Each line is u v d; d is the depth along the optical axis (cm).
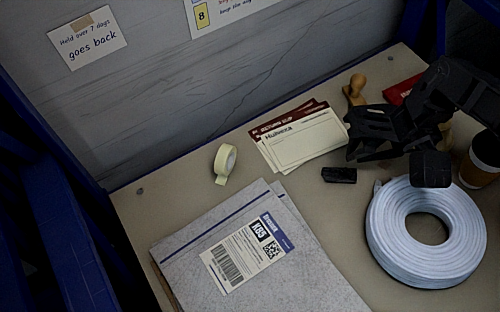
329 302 60.9
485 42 134.6
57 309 88.0
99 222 82.8
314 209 70.1
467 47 130.1
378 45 102.0
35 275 98.0
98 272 49.2
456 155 73.5
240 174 74.4
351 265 65.1
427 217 68.2
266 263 64.2
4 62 55.7
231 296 62.2
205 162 76.2
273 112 80.9
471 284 62.5
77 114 69.0
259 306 61.2
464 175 68.2
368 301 62.3
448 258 59.2
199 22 67.8
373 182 71.9
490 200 68.9
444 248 59.7
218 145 77.8
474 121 76.8
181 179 74.7
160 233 69.8
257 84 88.1
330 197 71.0
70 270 49.5
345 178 71.2
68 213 53.3
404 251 59.8
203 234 67.3
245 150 76.9
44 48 57.3
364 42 97.8
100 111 71.1
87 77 64.6
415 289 62.7
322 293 61.6
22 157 53.0
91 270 49.3
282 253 64.8
